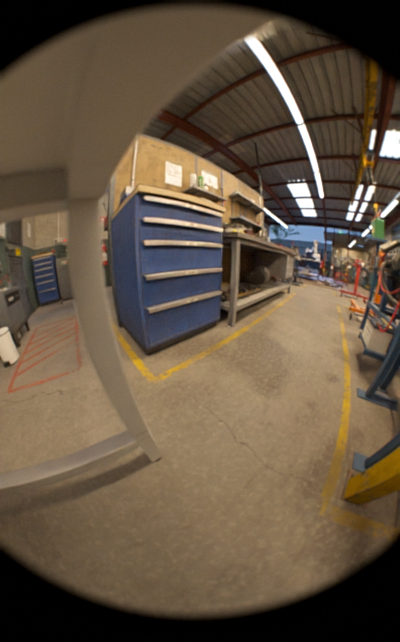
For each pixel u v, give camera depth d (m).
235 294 1.237
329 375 0.643
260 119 1.232
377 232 0.676
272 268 2.353
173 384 0.725
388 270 0.575
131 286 0.851
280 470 0.274
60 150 0.054
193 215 0.872
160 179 1.145
